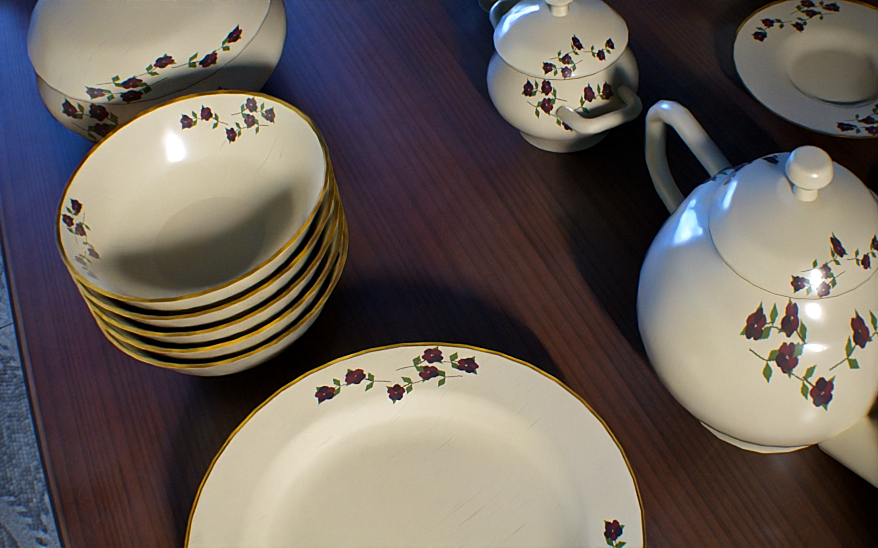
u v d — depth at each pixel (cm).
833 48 69.2
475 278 60.5
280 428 49.4
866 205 43.7
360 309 60.0
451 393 49.8
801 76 67.7
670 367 47.0
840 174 44.8
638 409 53.7
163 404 57.1
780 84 65.9
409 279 61.0
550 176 65.0
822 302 43.0
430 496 47.4
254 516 46.8
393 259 62.1
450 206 64.3
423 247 62.4
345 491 48.0
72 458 55.3
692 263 45.9
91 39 64.4
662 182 56.9
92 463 55.0
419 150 67.8
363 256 62.5
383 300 60.2
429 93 71.3
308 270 51.7
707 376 45.3
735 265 43.9
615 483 45.5
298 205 55.5
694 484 50.5
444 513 46.7
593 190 63.9
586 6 62.1
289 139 56.3
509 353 56.9
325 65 74.6
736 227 44.0
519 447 48.2
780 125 65.8
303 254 50.7
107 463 54.9
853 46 68.8
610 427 53.2
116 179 56.6
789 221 43.0
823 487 49.4
